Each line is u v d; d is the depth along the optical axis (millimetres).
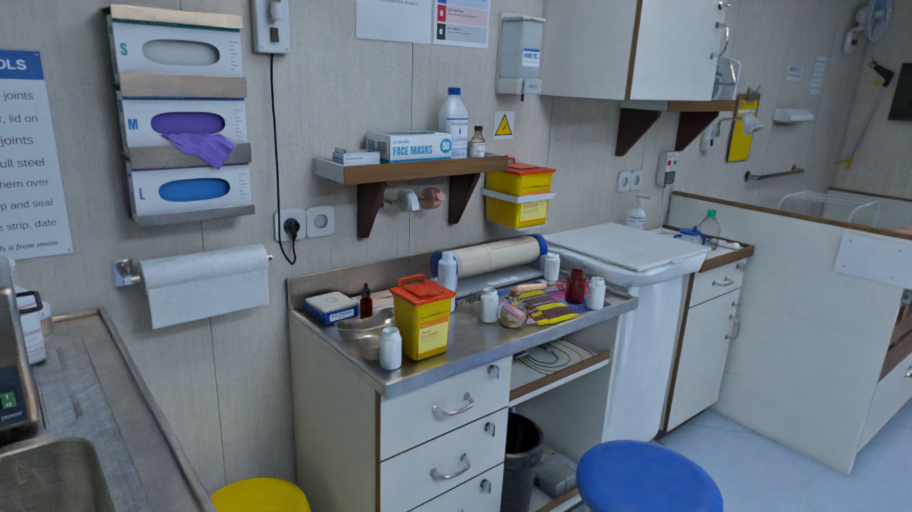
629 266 1760
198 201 1257
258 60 1333
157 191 1199
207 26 1178
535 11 1829
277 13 1271
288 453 1674
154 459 791
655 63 1684
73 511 849
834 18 3251
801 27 3023
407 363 1293
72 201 1175
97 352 1078
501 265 1812
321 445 1510
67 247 1188
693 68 1817
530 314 1552
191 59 1191
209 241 1370
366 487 1333
